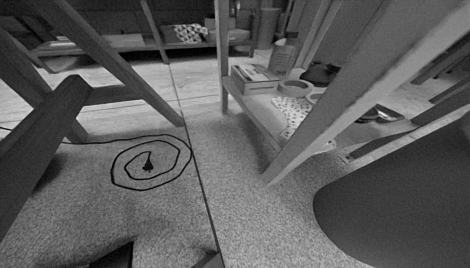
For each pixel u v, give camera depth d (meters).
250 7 1.564
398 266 0.226
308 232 0.386
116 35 1.216
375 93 0.138
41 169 0.237
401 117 0.369
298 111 0.391
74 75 0.397
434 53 0.109
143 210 0.422
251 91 0.456
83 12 1.269
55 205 0.429
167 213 0.417
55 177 0.495
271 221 0.404
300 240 0.373
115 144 0.607
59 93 0.324
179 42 1.257
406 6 0.095
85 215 0.411
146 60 1.399
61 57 1.440
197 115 0.761
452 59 0.891
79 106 0.367
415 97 0.924
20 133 0.230
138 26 1.448
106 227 0.390
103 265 0.316
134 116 0.748
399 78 0.127
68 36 0.321
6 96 0.883
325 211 0.361
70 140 0.577
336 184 0.362
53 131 0.279
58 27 0.306
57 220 0.401
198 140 0.629
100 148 0.591
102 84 1.014
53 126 0.282
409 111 0.808
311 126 0.206
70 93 0.353
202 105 0.830
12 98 0.867
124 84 0.446
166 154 0.572
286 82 0.504
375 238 0.237
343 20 0.701
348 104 0.149
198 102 0.855
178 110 0.791
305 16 0.734
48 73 1.146
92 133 0.654
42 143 0.252
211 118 0.744
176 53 1.580
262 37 1.590
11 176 0.199
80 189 0.466
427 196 0.166
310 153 0.268
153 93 0.522
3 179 0.190
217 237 0.376
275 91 0.477
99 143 0.606
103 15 1.317
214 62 1.377
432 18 0.088
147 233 0.381
